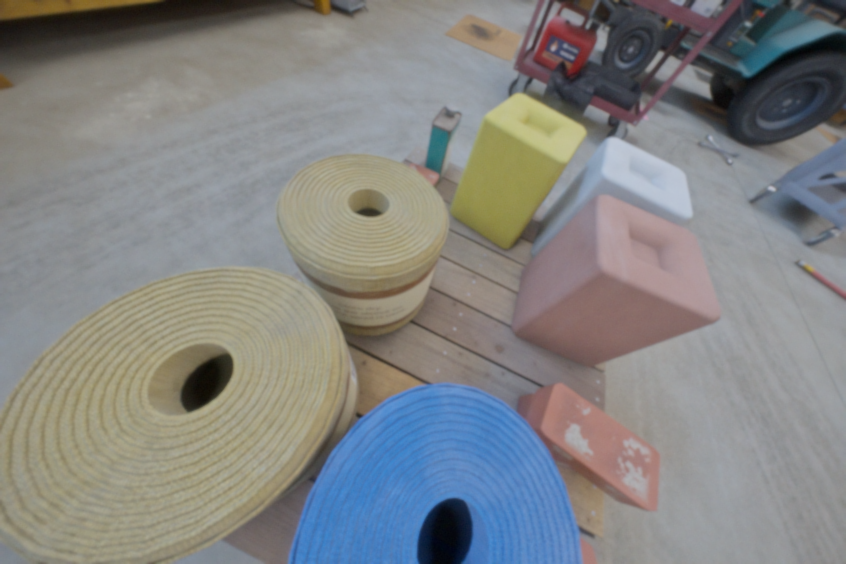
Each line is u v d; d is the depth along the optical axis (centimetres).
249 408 20.8
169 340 22.0
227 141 84.5
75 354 20.3
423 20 191.3
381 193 37.4
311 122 99.5
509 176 55.4
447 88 141.3
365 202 39.1
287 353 23.5
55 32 93.3
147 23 109.3
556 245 52.4
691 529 56.0
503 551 19.8
